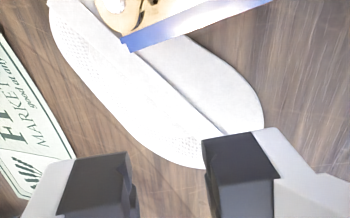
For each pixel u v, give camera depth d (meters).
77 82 0.123
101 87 0.118
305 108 0.092
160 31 0.068
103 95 0.121
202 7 0.059
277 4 0.076
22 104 0.146
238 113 0.099
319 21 0.075
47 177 0.057
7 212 0.256
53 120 0.146
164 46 0.093
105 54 0.103
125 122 0.127
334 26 0.075
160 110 0.112
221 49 0.089
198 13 0.060
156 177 0.146
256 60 0.088
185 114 0.107
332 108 0.089
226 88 0.095
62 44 0.111
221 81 0.094
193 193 0.143
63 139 0.153
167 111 0.110
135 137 0.131
